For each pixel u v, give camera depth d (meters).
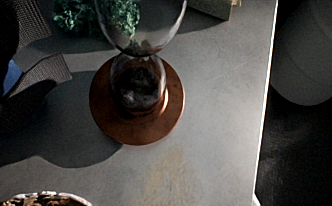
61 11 0.247
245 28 0.305
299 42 1.081
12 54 0.154
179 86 0.240
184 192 0.215
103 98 0.223
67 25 0.244
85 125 0.227
